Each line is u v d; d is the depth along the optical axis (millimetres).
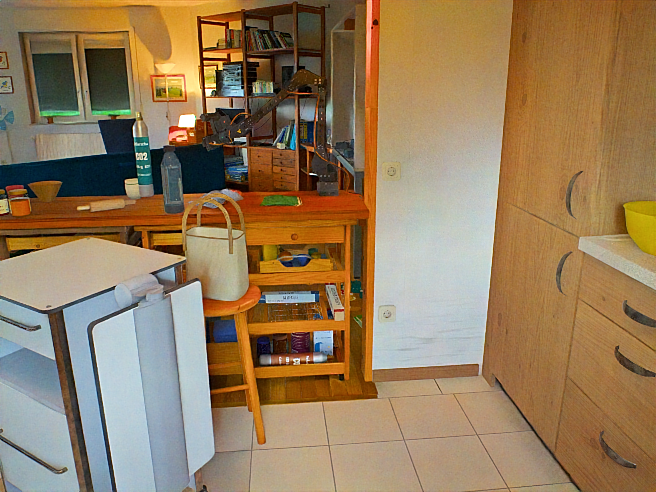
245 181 6950
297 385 2456
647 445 1340
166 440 1362
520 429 2123
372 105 2127
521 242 2032
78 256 1505
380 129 2163
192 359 1430
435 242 2326
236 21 7112
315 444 2044
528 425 2148
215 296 1892
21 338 1262
